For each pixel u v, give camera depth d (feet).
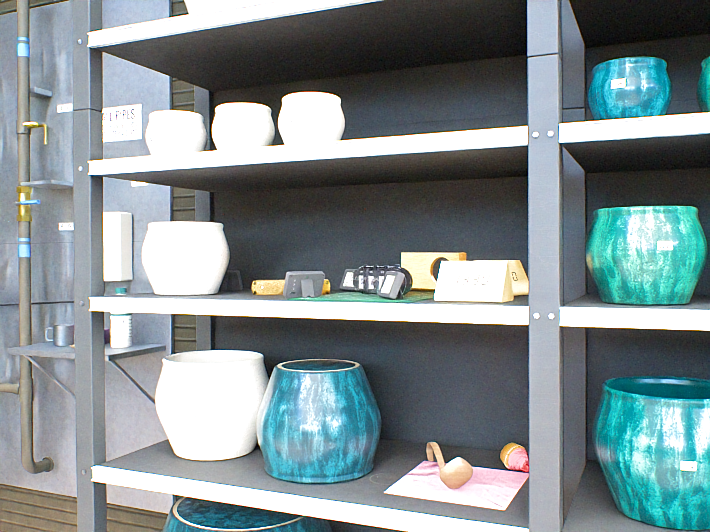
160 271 5.980
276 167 5.548
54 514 8.806
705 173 5.698
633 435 4.503
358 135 6.918
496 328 6.395
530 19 4.477
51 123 8.665
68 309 8.583
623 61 4.524
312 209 7.127
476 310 4.630
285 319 7.265
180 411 5.989
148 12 8.052
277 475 5.588
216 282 6.188
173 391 6.045
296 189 7.198
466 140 4.645
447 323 6.578
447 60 6.428
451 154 4.903
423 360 6.675
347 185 6.958
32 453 8.436
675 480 4.359
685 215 4.428
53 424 8.704
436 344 6.622
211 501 6.481
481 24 5.433
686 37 5.742
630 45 5.915
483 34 5.678
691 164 5.481
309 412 5.436
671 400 4.408
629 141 4.376
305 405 5.460
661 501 4.454
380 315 4.901
